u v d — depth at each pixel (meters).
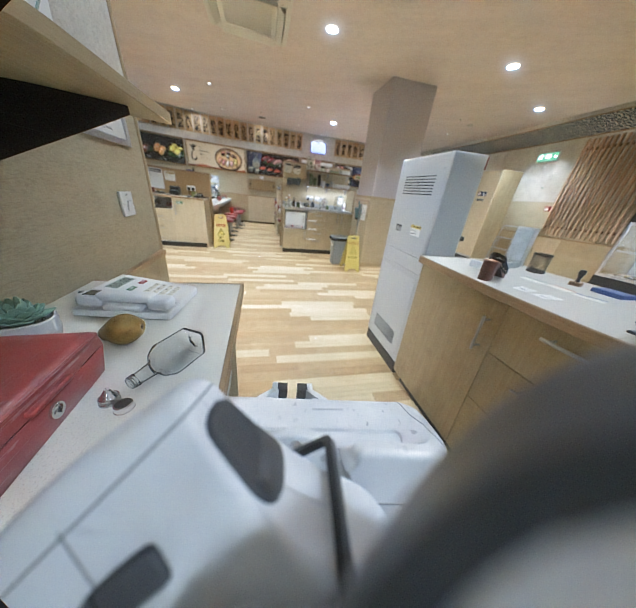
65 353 0.360
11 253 0.550
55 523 0.062
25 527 0.063
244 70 4.025
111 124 0.895
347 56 3.251
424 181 1.550
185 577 0.059
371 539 0.078
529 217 5.177
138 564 0.058
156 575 0.058
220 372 0.469
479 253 5.935
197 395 0.072
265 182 8.005
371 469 0.130
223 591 0.058
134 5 2.952
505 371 0.990
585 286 1.176
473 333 1.135
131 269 0.977
